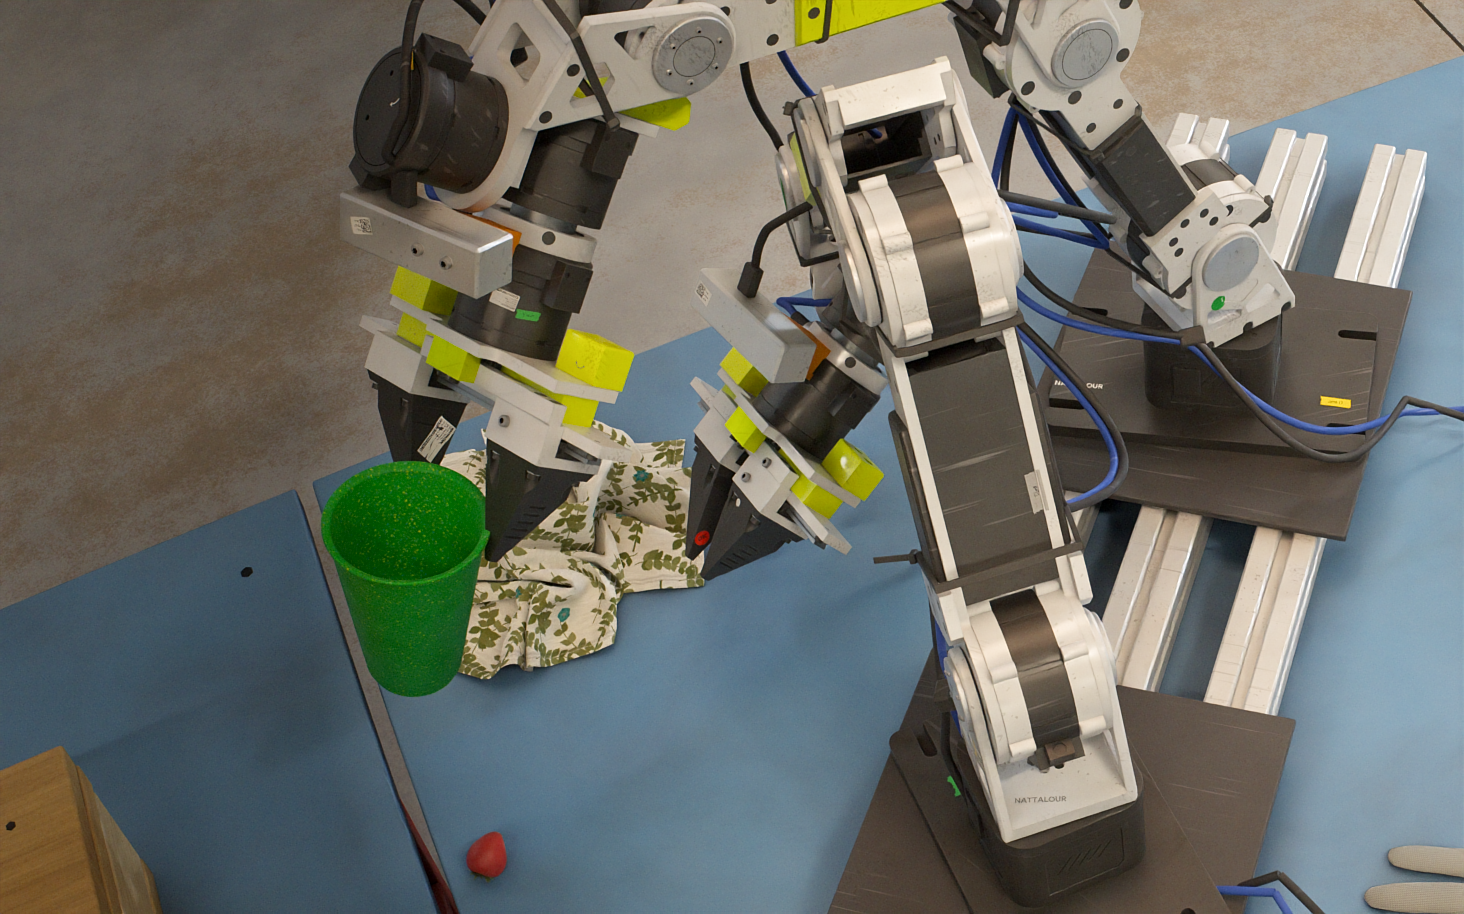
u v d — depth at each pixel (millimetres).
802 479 1303
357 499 1072
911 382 1110
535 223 1056
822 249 1369
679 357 1592
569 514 1431
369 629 1065
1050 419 1487
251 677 1398
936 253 1062
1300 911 1320
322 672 1404
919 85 1080
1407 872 1339
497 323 1049
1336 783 1378
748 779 1365
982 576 1145
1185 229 1345
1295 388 1511
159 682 1392
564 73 991
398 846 1323
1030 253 1668
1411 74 1814
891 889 1267
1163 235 1338
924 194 1071
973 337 1080
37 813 1158
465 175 1004
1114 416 1490
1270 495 1463
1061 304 1375
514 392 1039
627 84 1018
